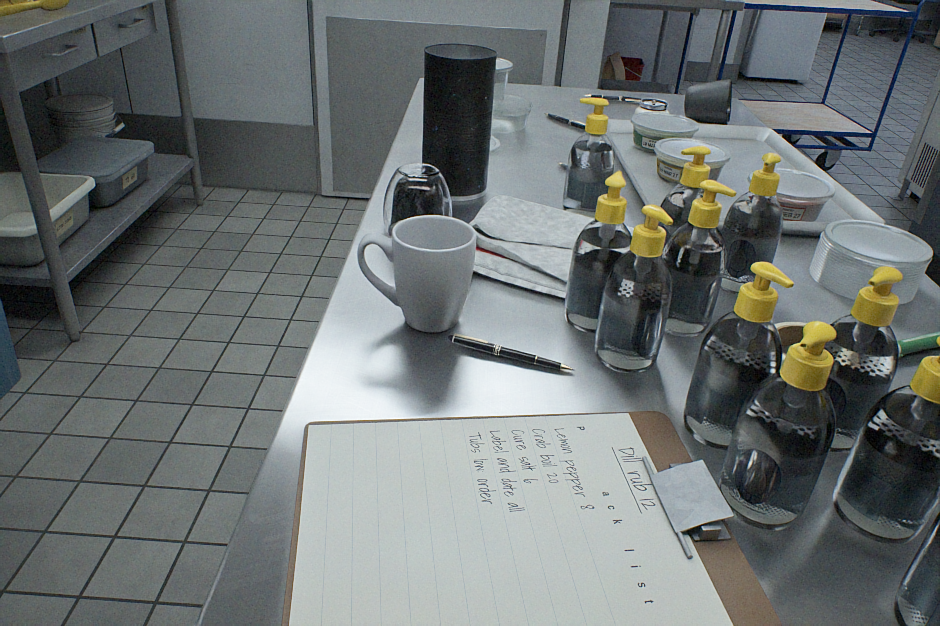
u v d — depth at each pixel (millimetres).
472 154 1022
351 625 446
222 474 1767
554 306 805
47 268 2150
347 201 3259
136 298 2449
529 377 688
